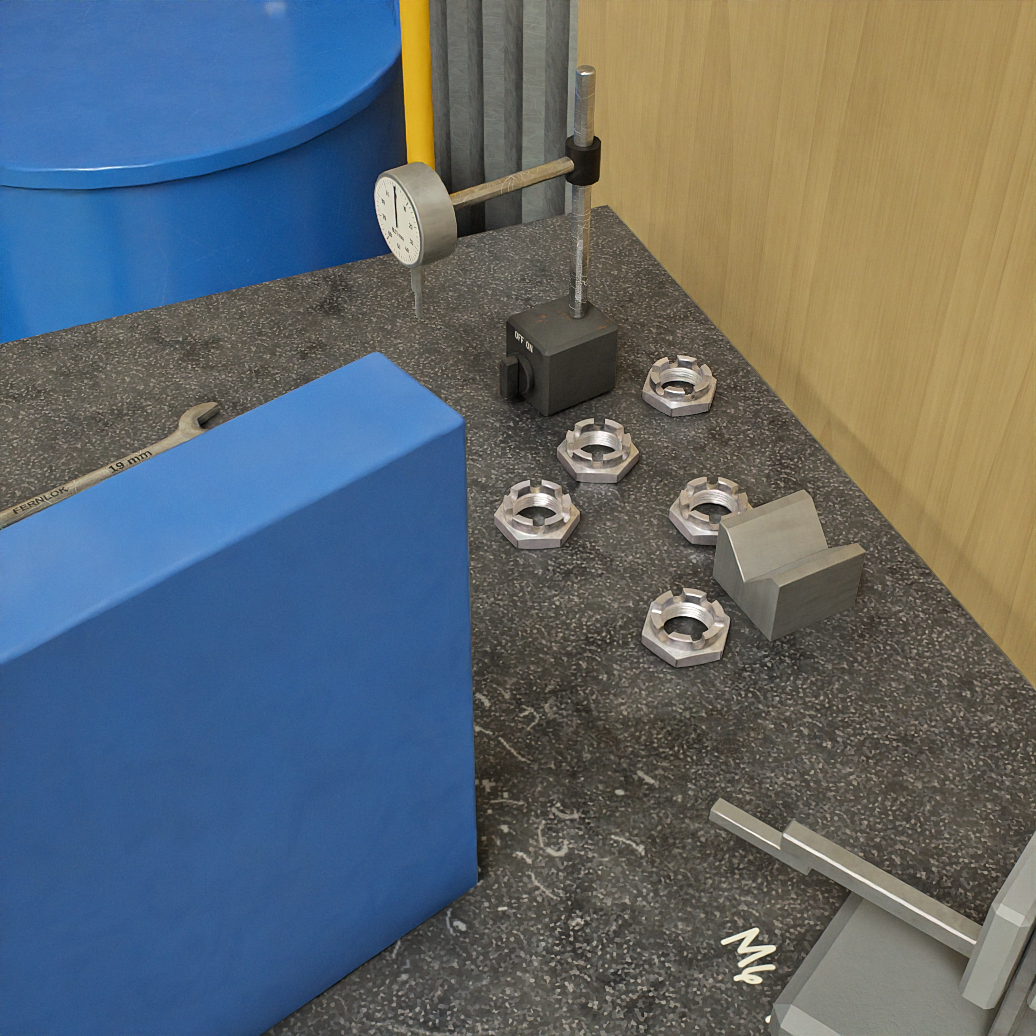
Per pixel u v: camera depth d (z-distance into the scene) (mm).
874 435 1025
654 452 984
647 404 1020
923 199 899
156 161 1340
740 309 1158
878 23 892
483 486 959
